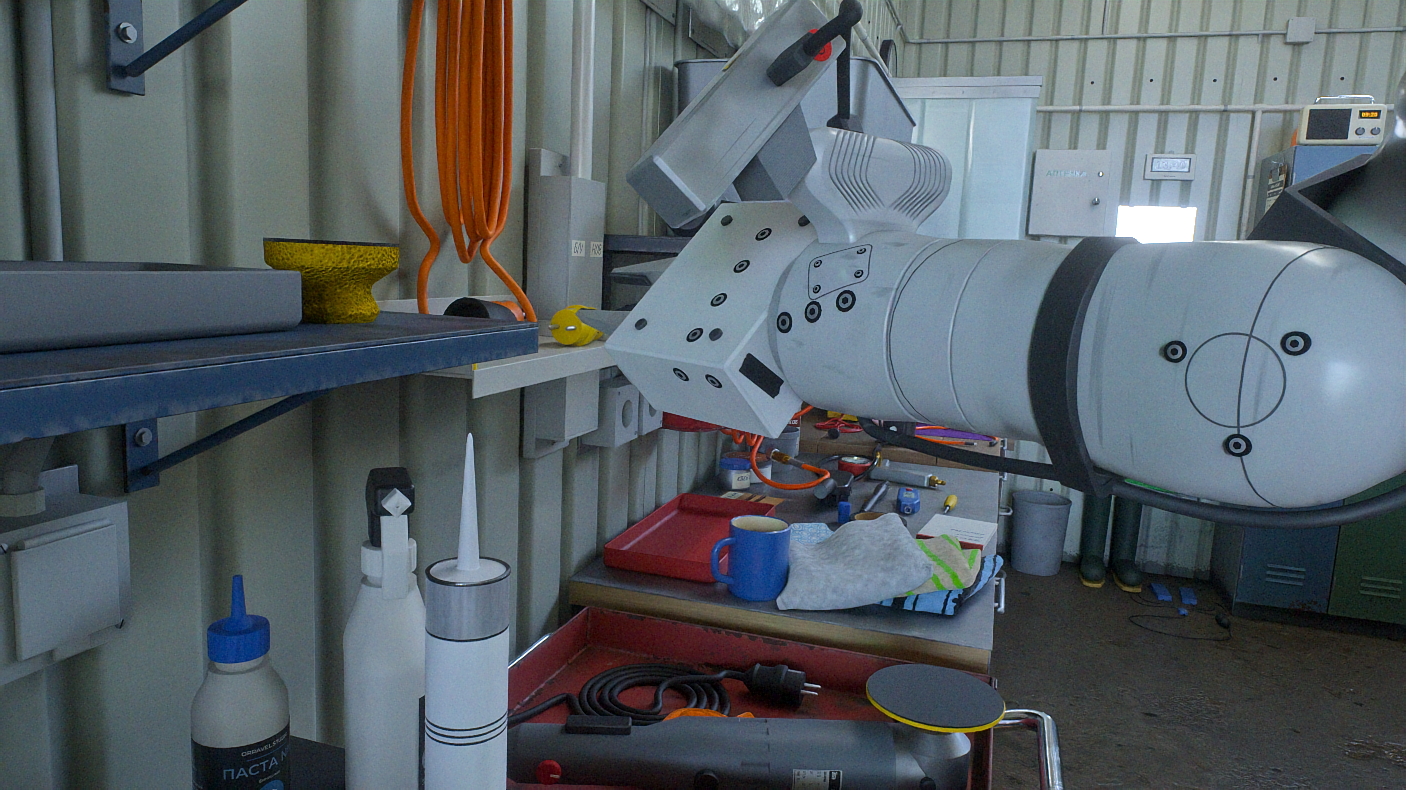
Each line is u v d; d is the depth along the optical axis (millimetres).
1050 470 292
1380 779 2472
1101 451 267
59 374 296
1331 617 3526
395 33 811
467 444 554
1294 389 216
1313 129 3382
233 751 567
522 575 1144
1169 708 2825
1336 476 220
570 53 1125
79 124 546
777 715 1025
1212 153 3847
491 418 1023
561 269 1054
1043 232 3966
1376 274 220
